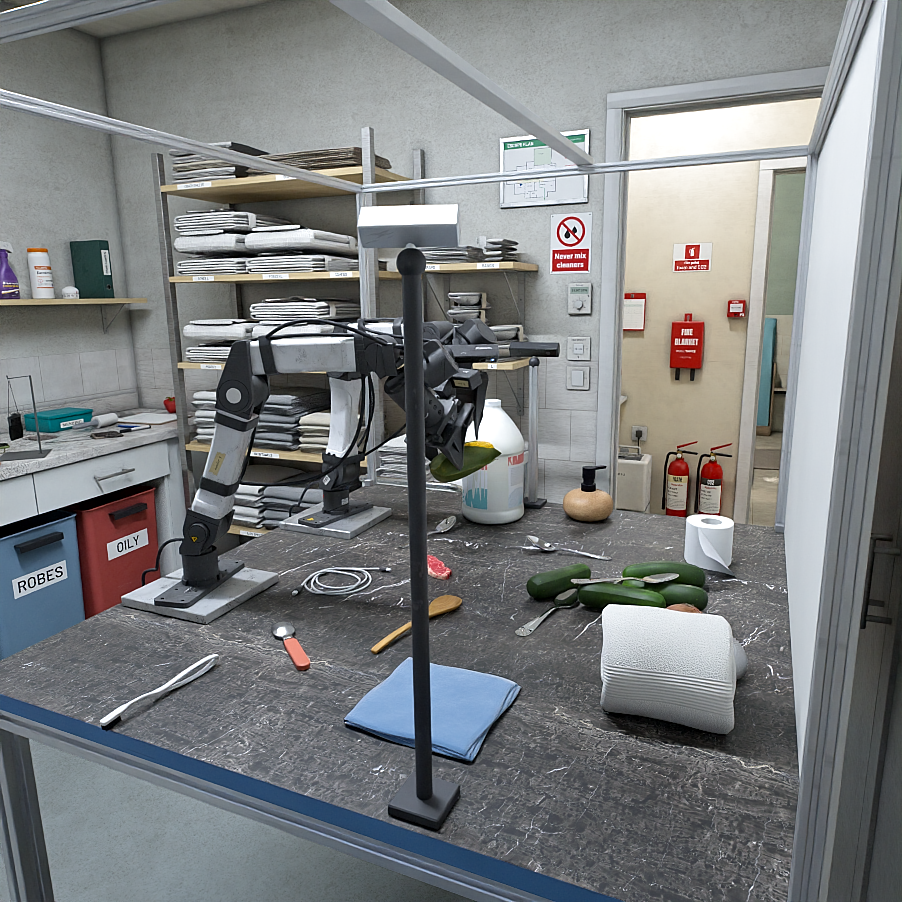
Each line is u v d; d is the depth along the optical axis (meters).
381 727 0.870
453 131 2.609
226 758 0.834
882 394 0.469
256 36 2.852
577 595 1.215
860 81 0.738
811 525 0.895
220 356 2.752
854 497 0.489
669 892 0.639
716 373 3.885
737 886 0.645
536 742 0.856
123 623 1.187
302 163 2.458
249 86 2.911
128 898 1.697
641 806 0.747
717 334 3.842
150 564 2.920
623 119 2.370
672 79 2.288
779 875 0.656
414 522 0.678
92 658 1.072
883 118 0.439
